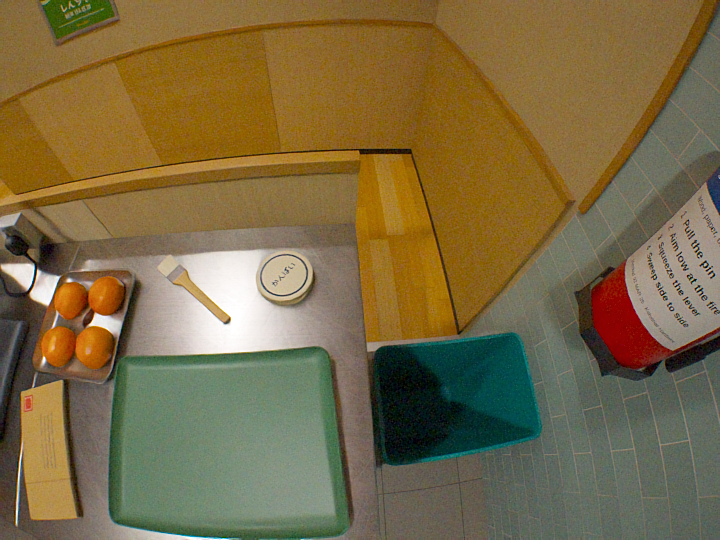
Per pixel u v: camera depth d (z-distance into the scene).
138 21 1.080
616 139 0.427
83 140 1.577
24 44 0.955
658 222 0.357
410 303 1.386
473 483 0.956
